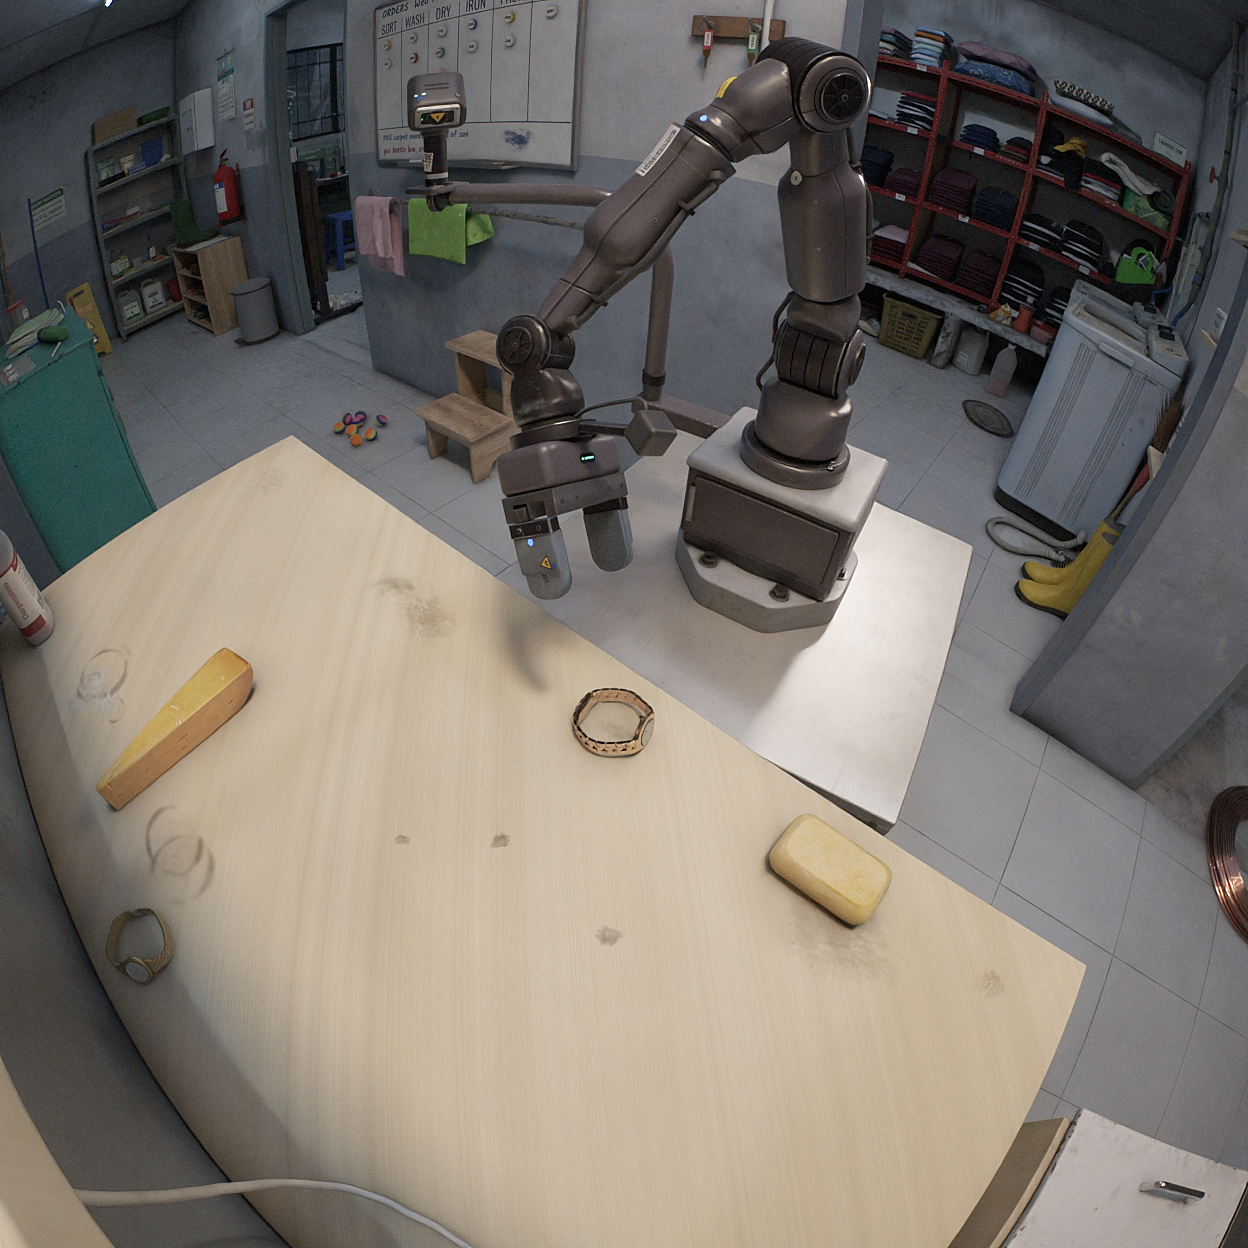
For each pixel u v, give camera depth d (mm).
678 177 353
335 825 460
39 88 1395
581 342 1877
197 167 2878
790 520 669
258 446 2283
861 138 1079
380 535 705
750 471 676
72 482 1334
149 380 2831
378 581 653
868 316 3559
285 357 2926
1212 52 846
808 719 667
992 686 1651
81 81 1706
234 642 579
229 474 786
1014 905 1197
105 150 2389
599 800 498
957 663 1705
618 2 1047
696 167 346
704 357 1629
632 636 733
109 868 394
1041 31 1854
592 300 417
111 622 581
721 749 539
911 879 459
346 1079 327
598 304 412
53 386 1138
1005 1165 372
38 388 1096
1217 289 1342
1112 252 2587
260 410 2503
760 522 693
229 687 501
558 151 1459
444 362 2394
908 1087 342
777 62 303
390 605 629
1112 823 1337
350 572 660
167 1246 122
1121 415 1739
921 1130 318
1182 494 974
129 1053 283
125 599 607
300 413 2475
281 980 367
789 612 729
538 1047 362
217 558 664
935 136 2588
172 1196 109
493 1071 347
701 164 344
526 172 1581
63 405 1196
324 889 422
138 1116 223
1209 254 1403
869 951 418
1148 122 1818
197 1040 319
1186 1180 237
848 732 658
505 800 492
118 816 429
